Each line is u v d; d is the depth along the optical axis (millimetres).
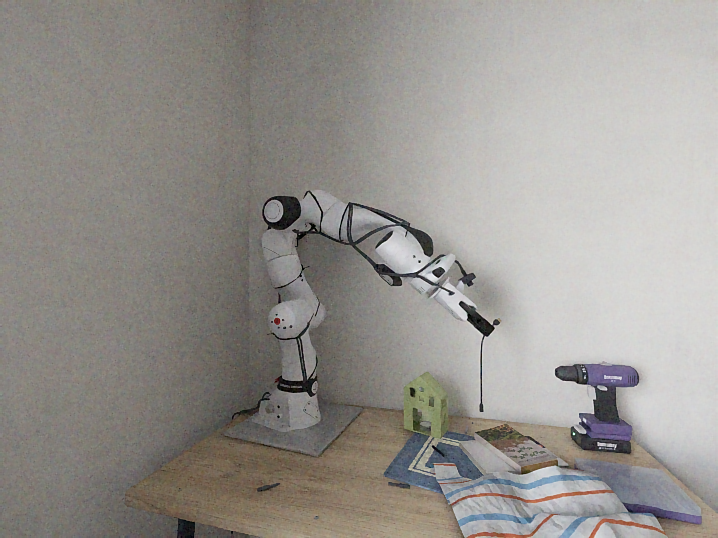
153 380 898
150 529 886
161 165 927
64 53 693
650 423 971
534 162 1063
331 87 1252
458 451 864
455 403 1117
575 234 1029
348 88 1234
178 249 984
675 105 966
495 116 1096
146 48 883
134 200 847
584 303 1020
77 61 718
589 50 1026
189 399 1022
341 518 630
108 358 779
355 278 1216
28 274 632
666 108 971
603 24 1017
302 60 1285
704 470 936
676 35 967
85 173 732
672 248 963
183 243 1003
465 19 1126
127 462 824
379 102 1201
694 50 955
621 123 1001
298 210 977
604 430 868
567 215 1036
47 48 664
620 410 991
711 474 931
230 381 1215
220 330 1163
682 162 959
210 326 1115
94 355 749
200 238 1072
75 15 714
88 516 734
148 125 888
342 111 1239
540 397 1049
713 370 933
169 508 669
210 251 1117
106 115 778
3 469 594
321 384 1246
